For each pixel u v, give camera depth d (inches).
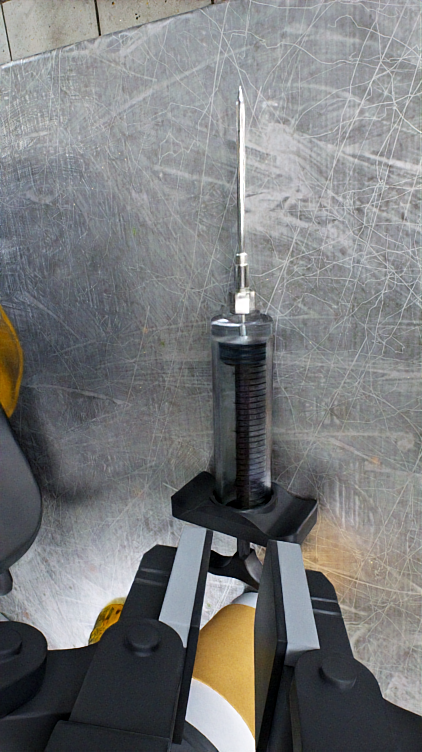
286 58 8.23
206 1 43.26
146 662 2.94
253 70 8.54
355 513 10.28
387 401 9.21
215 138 9.24
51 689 2.92
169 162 9.84
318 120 8.29
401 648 10.76
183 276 10.50
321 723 2.70
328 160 8.41
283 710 3.12
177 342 11.11
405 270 8.36
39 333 13.20
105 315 11.89
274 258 9.41
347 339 9.21
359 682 3.02
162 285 10.83
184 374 11.30
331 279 9.01
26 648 2.92
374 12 7.45
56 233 11.83
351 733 2.66
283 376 10.10
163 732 2.51
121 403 12.54
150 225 10.50
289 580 4.04
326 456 10.19
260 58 8.43
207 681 9.67
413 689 10.94
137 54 9.46
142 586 3.97
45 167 11.37
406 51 7.41
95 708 2.59
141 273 11.00
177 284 10.64
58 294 12.42
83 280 11.88
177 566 4.01
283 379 10.12
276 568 4.18
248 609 11.49
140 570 4.17
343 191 8.45
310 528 10.23
